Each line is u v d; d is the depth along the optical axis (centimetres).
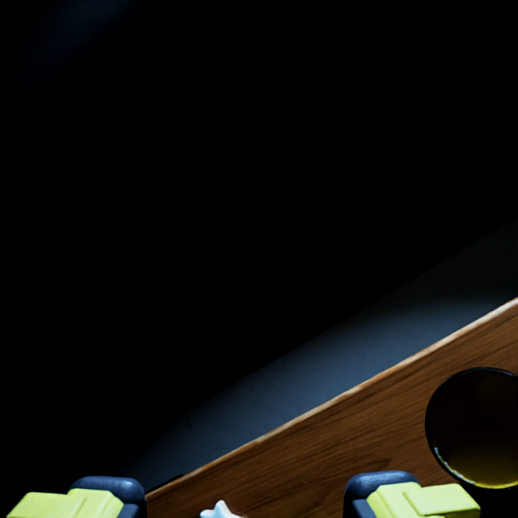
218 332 156.0
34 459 182.4
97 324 178.6
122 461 164.5
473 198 129.1
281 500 45.2
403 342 131.4
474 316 124.6
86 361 177.9
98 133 144.7
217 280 159.2
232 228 160.1
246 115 165.6
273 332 147.9
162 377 162.5
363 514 7.8
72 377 179.9
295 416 141.0
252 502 46.4
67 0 105.0
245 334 151.8
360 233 141.1
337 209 145.5
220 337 155.4
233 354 152.5
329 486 43.5
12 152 141.6
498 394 26.2
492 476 25.7
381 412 42.7
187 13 122.0
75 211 189.6
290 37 159.6
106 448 168.0
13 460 187.3
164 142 161.7
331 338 140.2
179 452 155.5
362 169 144.0
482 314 123.9
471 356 40.3
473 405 26.7
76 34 113.3
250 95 160.1
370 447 42.6
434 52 140.2
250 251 155.7
